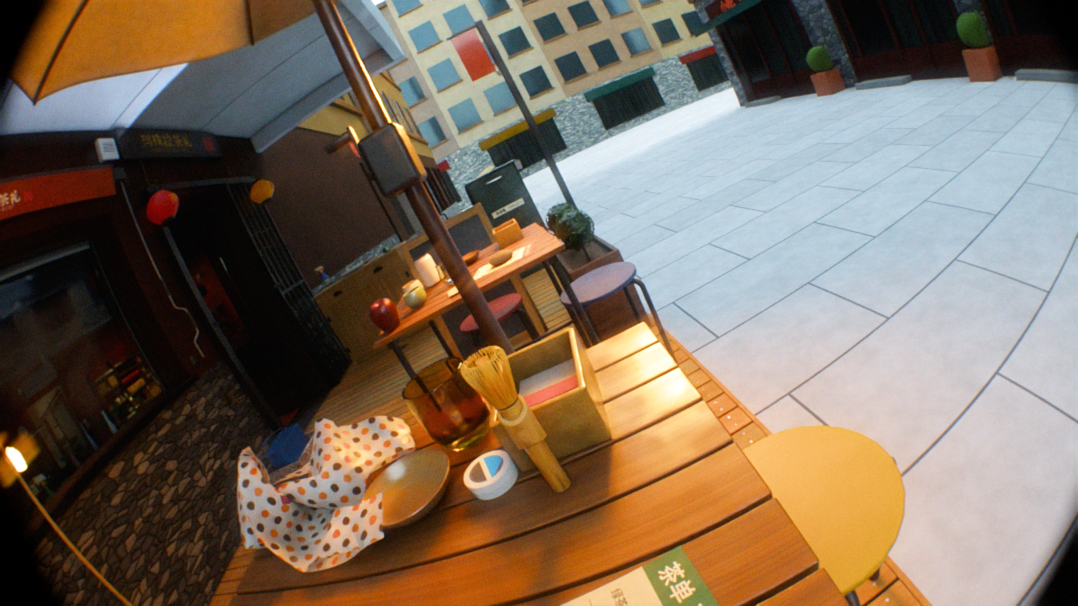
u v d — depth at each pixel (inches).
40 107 35.02
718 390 55.27
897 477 15.18
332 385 143.67
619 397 16.35
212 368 88.71
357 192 274.26
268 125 151.88
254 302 132.05
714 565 8.13
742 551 8.08
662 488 11.21
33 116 34.37
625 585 8.72
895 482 15.04
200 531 59.63
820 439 20.49
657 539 9.66
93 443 48.54
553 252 44.08
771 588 6.83
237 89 106.68
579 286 63.92
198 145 108.64
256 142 152.95
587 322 47.66
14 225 32.92
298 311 140.60
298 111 152.60
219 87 97.10
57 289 101.68
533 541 11.45
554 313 110.74
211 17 37.73
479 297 31.70
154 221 75.37
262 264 129.77
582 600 8.80
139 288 71.78
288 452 89.45
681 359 66.38
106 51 25.70
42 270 79.59
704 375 59.79
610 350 20.05
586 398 13.76
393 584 11.58
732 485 10.04
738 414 49.21
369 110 26.84
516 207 148.73
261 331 143.84
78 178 50.06
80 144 55.37
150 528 47.44
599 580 9.23
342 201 239.49
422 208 29.23
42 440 106.26
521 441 12.10
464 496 14.81
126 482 47.36
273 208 154.98
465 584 10.72
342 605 11.15
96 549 32.12
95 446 48.77
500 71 88.31
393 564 12.54
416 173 27.62
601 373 18.59
